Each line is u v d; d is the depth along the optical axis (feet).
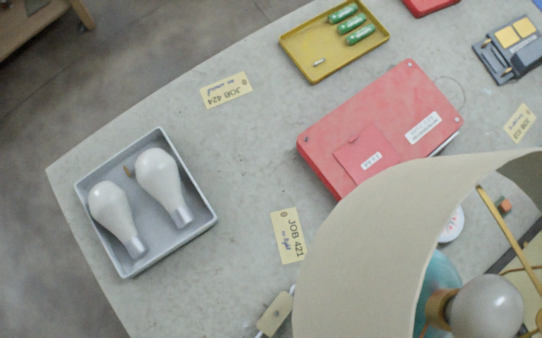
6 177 4.997
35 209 4.889
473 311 0.817
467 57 2.097
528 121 2.005
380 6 2.171
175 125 2.007
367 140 1.842
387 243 0.743
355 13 2.150
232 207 1.910
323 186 1.930
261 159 1.963
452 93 2.043
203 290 1.819
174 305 1.802
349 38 2.051
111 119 5.175
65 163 1.966
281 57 2.091
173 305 1.801
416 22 2.148
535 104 2.033
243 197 1.920
